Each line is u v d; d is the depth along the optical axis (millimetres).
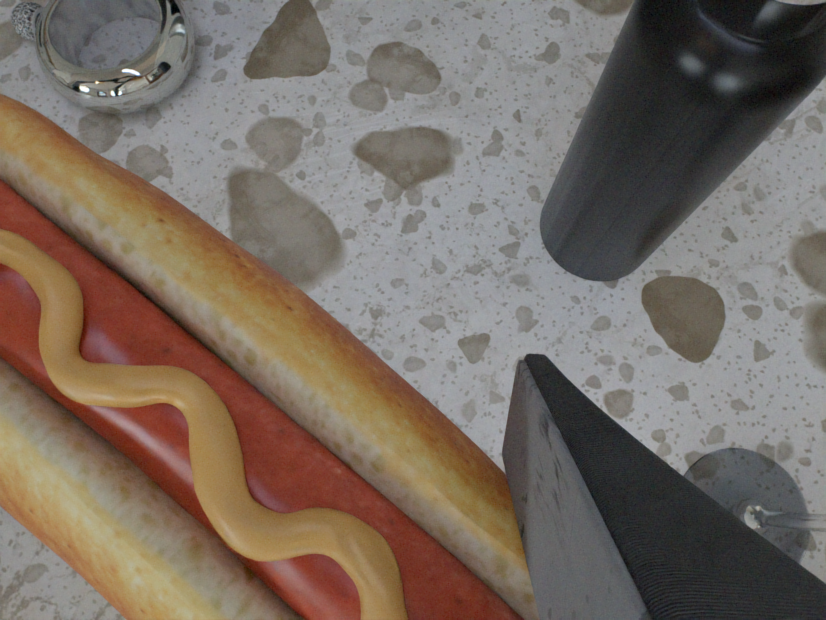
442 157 417
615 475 68
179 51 404
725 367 382
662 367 382
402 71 434
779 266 400
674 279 397
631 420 373
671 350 385
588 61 439
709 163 253
